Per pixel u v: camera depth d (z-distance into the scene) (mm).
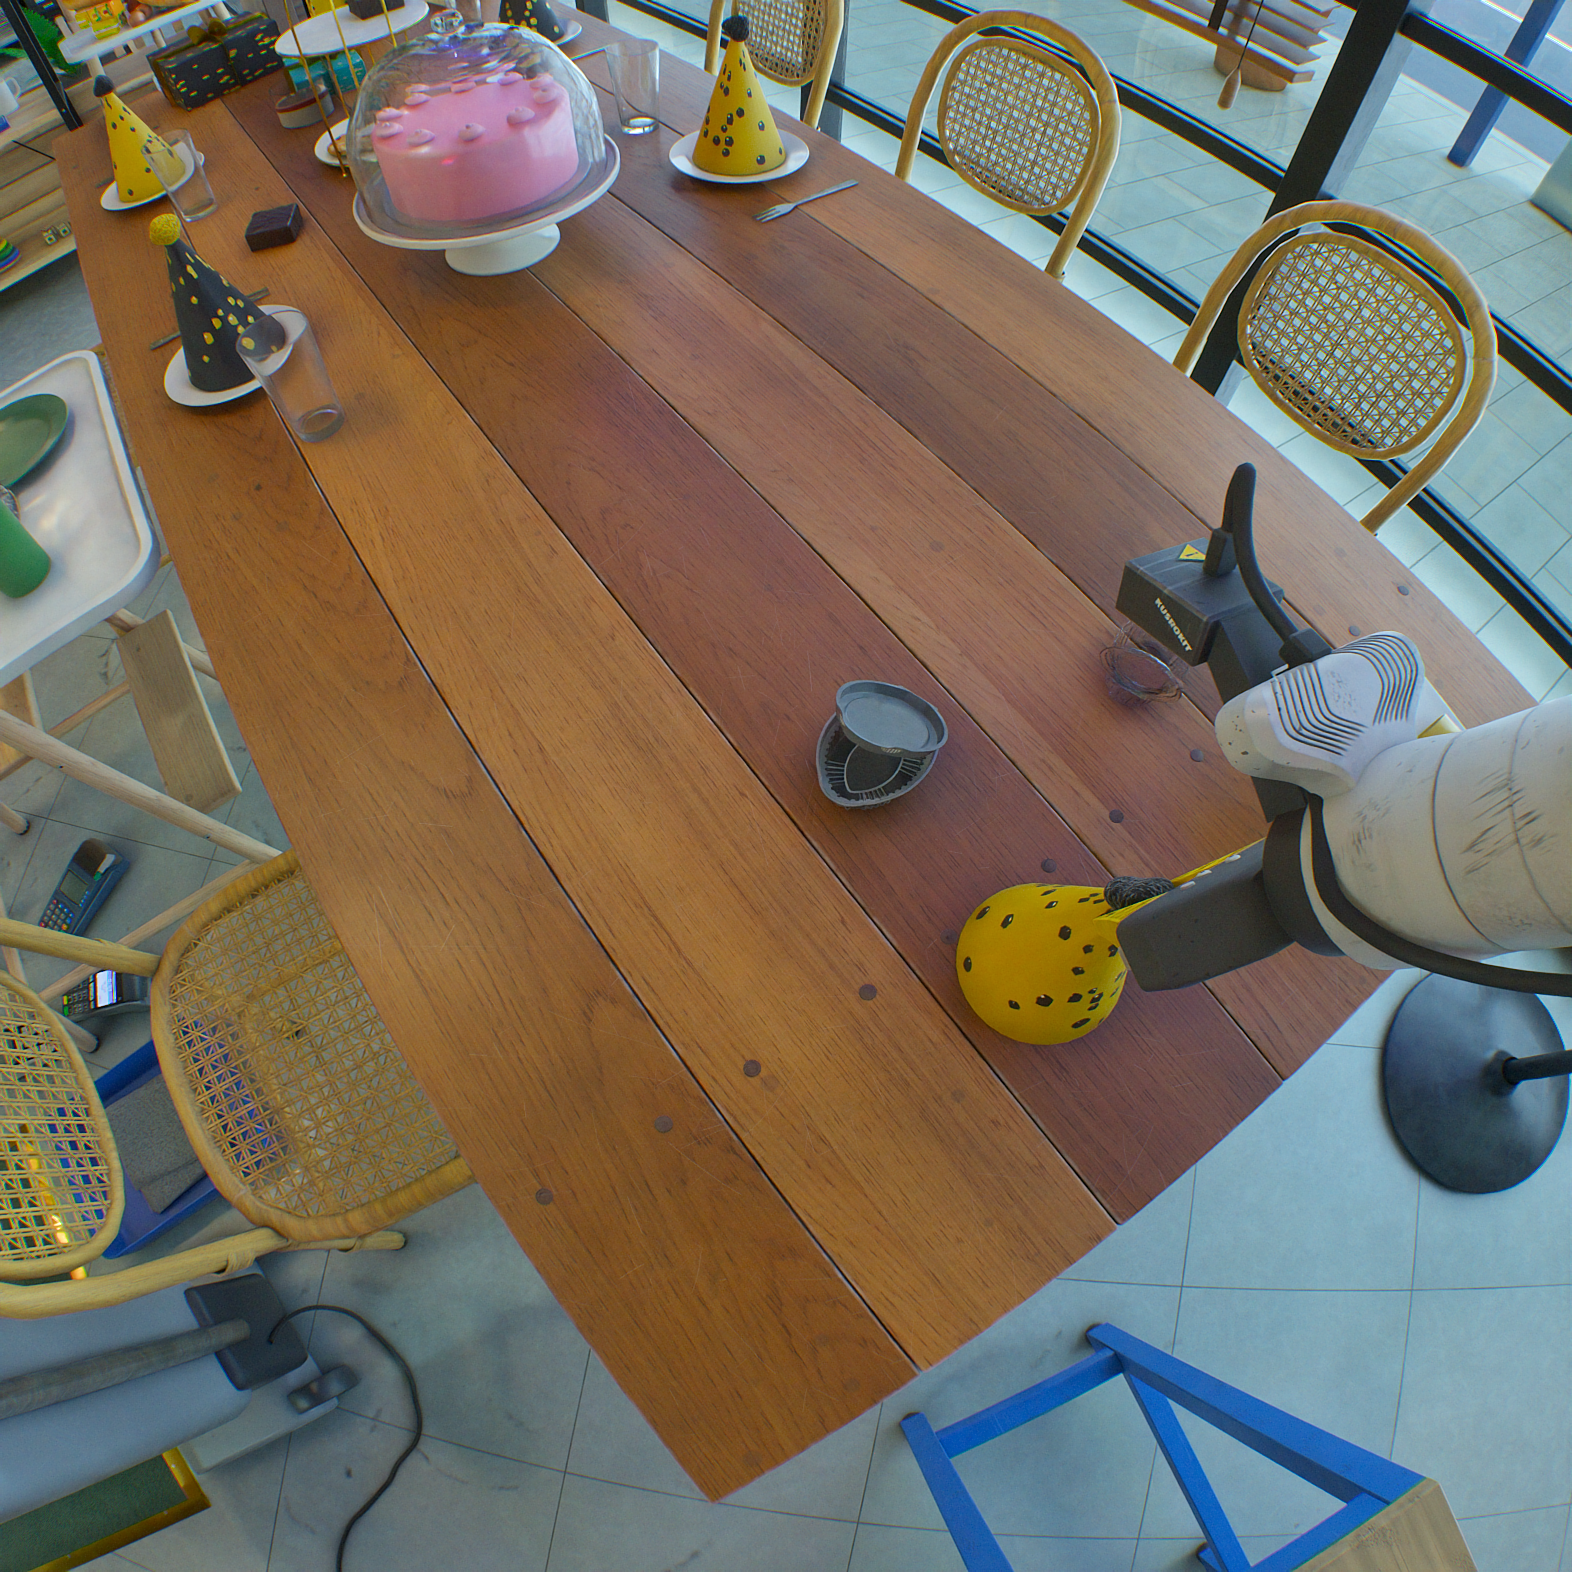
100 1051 1221
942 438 747
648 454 736
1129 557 698
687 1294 480
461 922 571
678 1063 537
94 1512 912
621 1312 474
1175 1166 509
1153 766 621
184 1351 768
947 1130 521
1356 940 246
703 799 608
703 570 685
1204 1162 1184
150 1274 572
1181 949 293
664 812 604
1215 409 777
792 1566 953
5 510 642
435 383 779
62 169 1058
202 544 703
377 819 600
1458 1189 1133
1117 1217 497
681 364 784
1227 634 280
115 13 1348
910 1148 516
